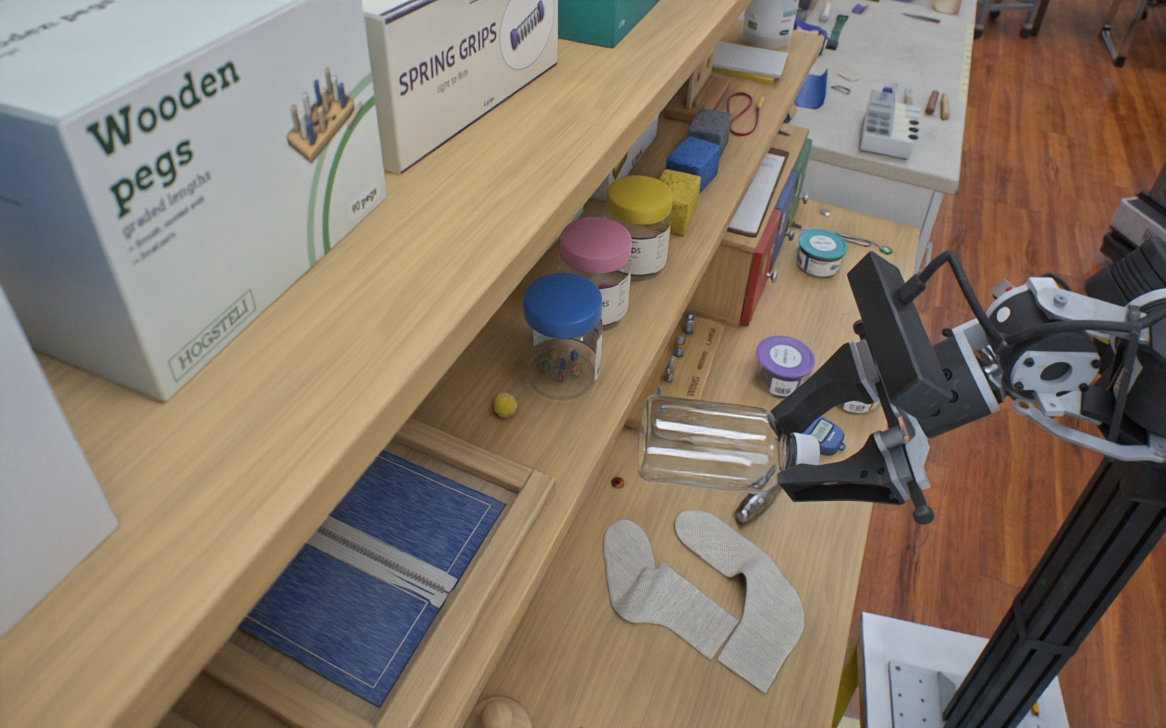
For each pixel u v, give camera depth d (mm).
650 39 644
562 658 916
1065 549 898
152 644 240
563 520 644
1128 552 838
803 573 1012
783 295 1464
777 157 1512
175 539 269
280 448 302
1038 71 4492
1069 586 887
